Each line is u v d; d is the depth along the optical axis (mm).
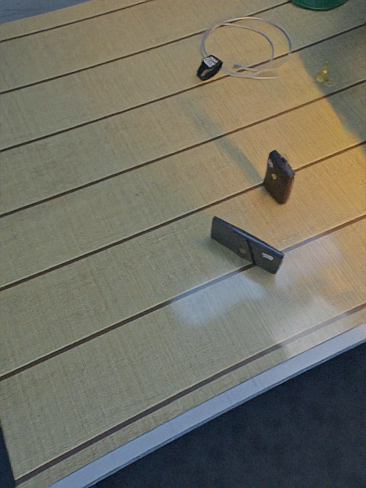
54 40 1556
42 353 1077
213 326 1113
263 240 1225
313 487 1649
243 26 1598
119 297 1143
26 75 1482
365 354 1864
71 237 1219
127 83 1478
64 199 1274
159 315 1123
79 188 1291
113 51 1541
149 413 1020
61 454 983
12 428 1005
